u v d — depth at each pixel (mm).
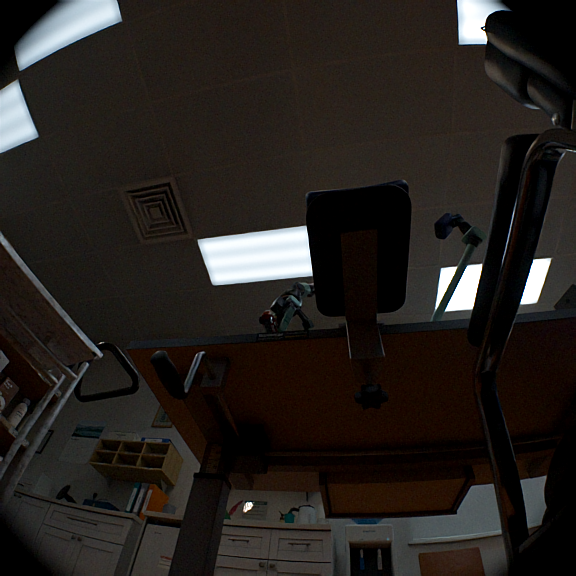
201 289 3516
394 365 627
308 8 1985
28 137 2653
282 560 1620
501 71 434
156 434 3097
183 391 479
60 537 1919
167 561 1685
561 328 534
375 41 2063
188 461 2809
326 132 2470
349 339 573
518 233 362
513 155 332
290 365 657
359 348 552
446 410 699
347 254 525
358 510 913
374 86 2239
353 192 474
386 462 781
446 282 3152
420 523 2147
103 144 2669
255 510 2373
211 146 2617
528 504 2030
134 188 2889
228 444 758
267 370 673
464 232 952
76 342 991
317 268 558
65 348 1017
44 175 2879
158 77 2326
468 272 3058
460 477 753
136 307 3782
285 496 2428
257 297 3510
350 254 525
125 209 3031
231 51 2190
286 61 2202
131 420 3285
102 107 2482
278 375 679
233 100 2393
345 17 1995
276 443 848
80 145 2685
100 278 3574
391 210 484
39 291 876
